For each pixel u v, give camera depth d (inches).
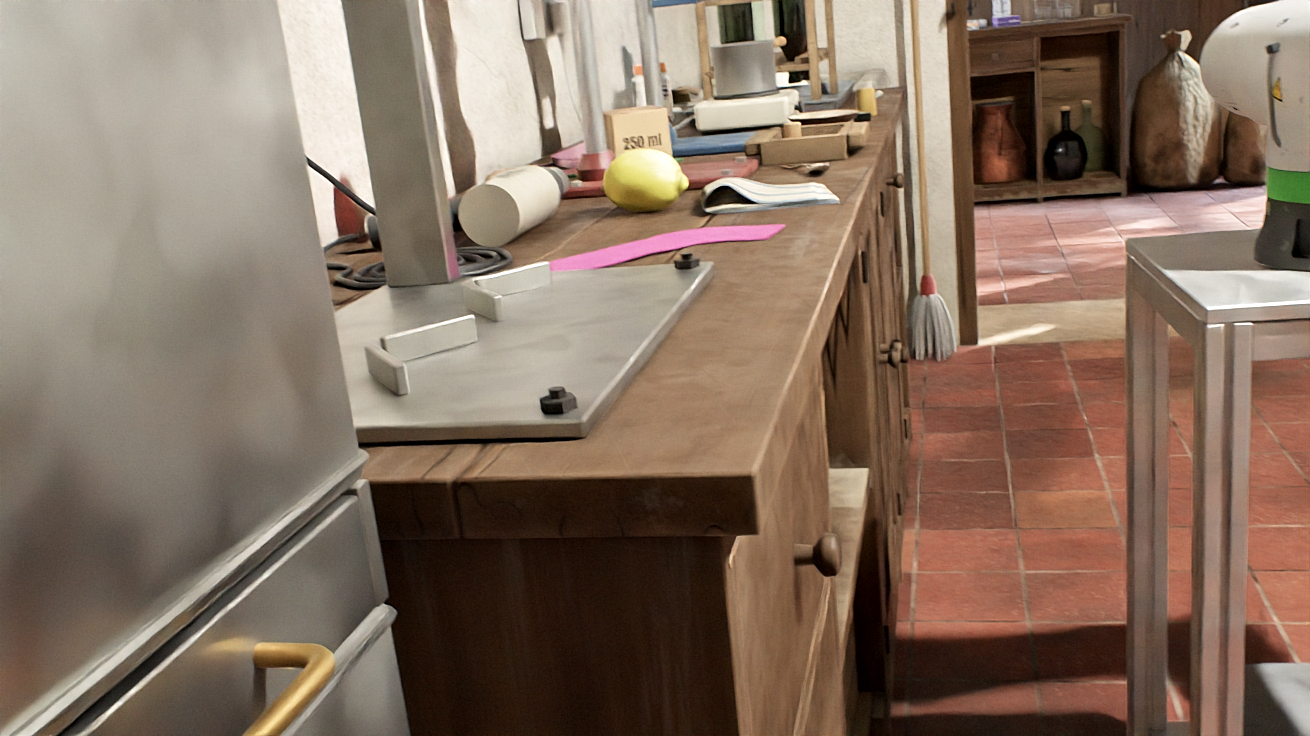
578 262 47.03
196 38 18.83
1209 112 235.00
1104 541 97.35
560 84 92.66
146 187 17.52
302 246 21.64
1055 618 86.57
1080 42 249.05
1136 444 58.76
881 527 78.40
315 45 56.89
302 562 21.14
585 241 51.89
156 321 17.62
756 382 30.11
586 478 25.19
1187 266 51.12
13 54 15.13
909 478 113.95
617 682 27.54
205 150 18.94
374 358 31.74
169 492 17.75
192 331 18.44
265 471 20.21
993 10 237.89
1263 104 50.20
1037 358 145.34
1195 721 50.44
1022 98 254.30
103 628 16.29
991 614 88.04
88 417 16.17
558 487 25.36
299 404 21.33
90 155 16.41
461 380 31.24
